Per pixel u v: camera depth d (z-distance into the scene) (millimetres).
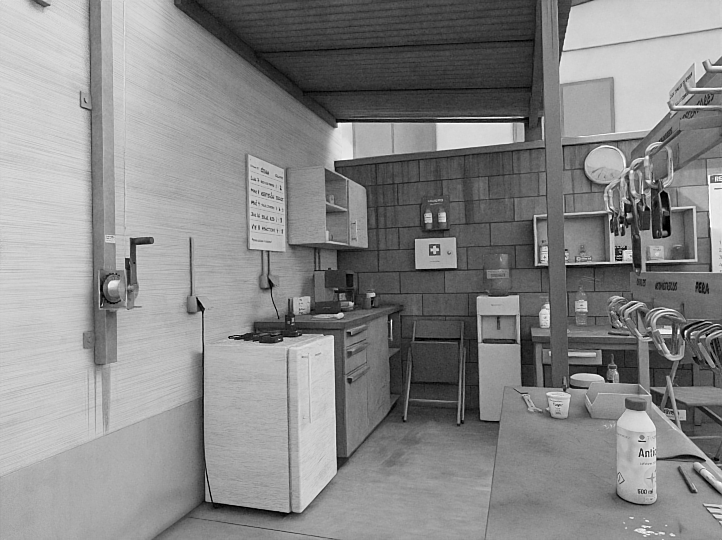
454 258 4235
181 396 2496
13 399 1673
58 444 1830
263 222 3309
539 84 3183
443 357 4108
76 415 1907
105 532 2017
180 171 2537
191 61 2649
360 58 3224
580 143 4033
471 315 4307
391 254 4531
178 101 2537
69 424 1876
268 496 2447
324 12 2650
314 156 4231
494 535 836
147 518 2242
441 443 3449
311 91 3914
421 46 2892
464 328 4324
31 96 1765
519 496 978
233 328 2965
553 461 1153
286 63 3406
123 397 2134
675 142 1236
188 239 2584
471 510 2471
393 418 4071
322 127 4425
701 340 2646
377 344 3678
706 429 3615
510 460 1165
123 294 1949
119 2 2174
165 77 2448
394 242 4523
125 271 1957
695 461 1129
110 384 2068
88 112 2000
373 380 3554
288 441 2425
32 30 1776
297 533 2292
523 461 1157
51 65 1845
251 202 3167
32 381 1739
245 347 2494
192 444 2561
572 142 4048
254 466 2472
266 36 3010
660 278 1402
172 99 2493
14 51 1710
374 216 4584
